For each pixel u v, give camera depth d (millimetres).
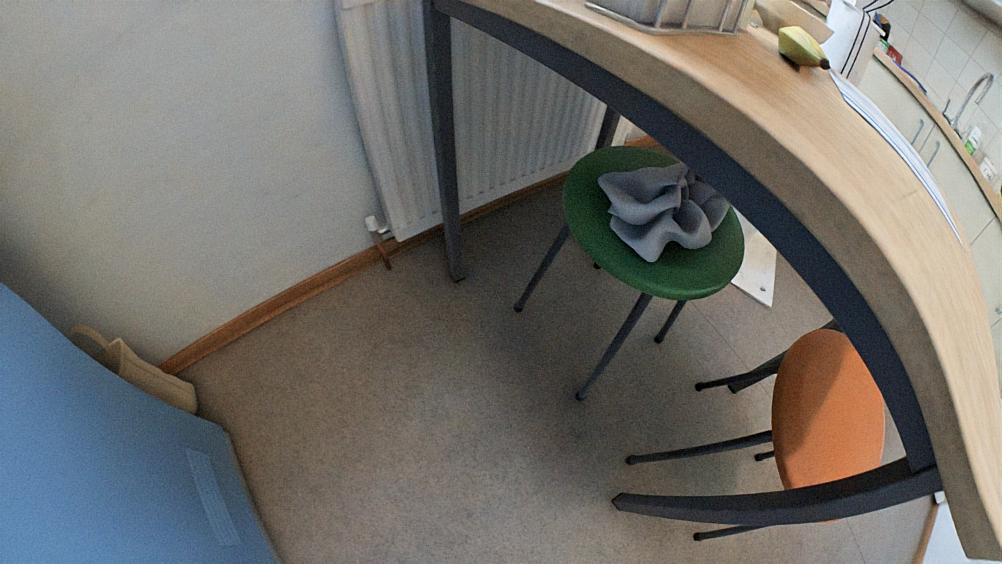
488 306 898
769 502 239
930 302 69
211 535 321
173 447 372
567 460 699
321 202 710
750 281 991
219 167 487
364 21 397
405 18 429
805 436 304
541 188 1146
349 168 693
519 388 785
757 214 169
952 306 71
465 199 856
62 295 268
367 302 877
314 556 518
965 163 273
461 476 666
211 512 367
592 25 158
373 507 607
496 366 811
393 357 802
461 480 661
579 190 500
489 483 662
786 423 324
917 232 96
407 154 648
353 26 396
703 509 339
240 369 733
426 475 660
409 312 871
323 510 585
